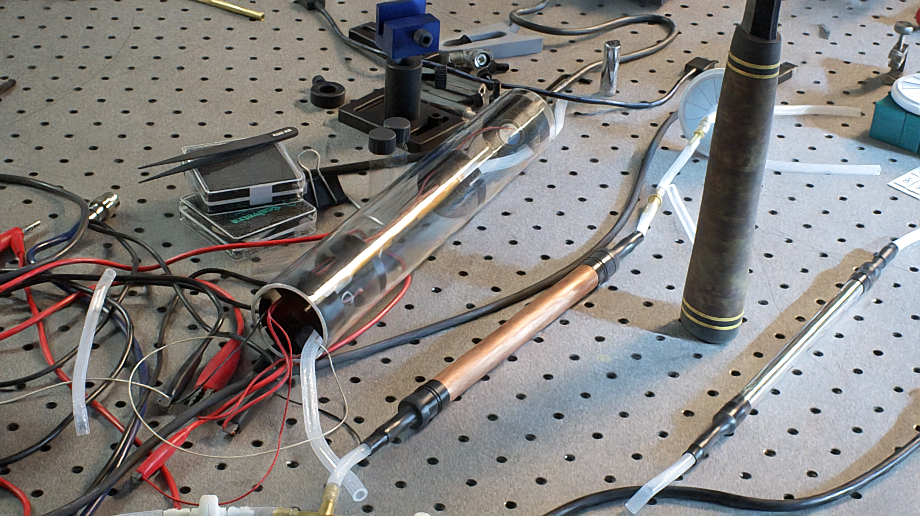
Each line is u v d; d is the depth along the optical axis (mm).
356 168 1085
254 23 1279
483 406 877
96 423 845
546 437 858
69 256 979
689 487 820
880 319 973
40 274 931
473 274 988
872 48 1309
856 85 1248
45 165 1070
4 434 833
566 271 989
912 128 1151
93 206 1006
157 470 817
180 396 869
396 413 868
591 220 1051
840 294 971
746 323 961
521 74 1230
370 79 1207
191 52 1228
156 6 1296
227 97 1169
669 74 1245
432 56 1225
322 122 1145
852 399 902
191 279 939
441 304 959
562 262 1006
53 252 982
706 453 846
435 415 863
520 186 1084
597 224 1048
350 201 1051
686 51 1285
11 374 877
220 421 855
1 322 917
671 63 1262
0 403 853
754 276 1005
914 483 843
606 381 903
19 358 889
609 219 1054
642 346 934
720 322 928
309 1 1303
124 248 990
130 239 982
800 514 817
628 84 1226
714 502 821
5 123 1116
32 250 960
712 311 926
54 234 999
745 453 856
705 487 831
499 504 810
